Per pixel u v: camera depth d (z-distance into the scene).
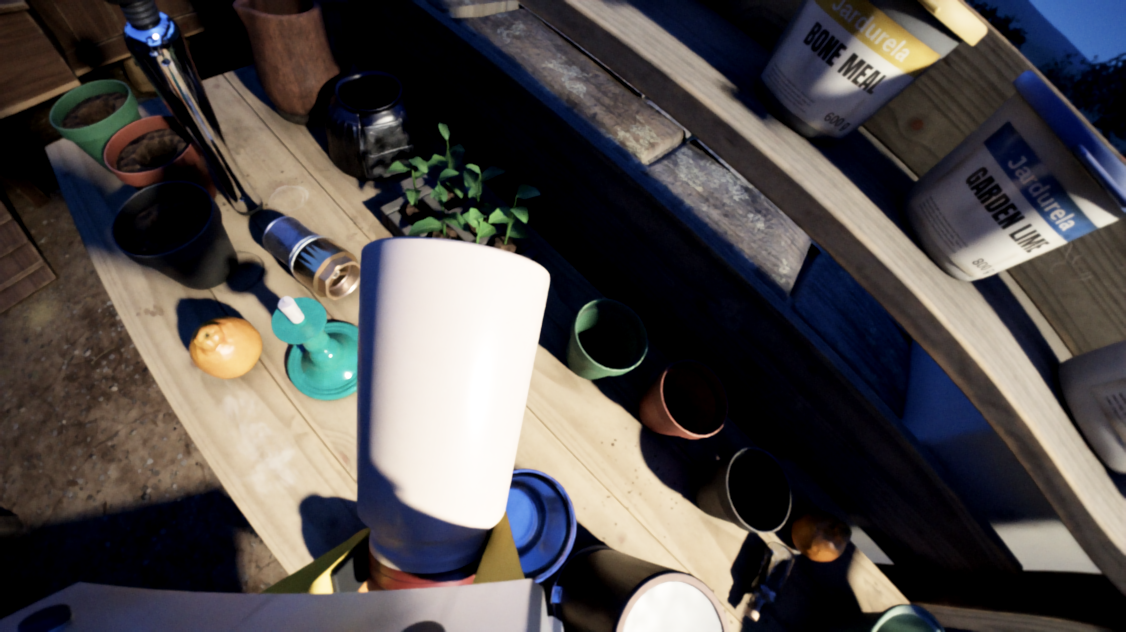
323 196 0.524
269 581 0.929
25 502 0.797
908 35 0.157
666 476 0.480
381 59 0.693
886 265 0.194
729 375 0.570
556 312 0.544
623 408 0.506
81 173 0.434
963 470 0.437
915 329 0.201
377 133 0.491
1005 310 0.224
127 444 0.955
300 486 0.368
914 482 0.434
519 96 0.520
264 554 0.953
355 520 0.369
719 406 0.460
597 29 0.227
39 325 0.991
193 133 0.352
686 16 0.273
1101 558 0.170
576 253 0.851
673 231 0.483
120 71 1.495
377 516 0.093
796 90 0.211
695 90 0.215
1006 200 0.164
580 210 0.580
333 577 0.094
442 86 0.621
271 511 0.351
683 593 0.263
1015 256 0.178
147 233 0.353
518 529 0.405
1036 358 0.212
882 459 0.453
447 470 0.092
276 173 0.520
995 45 0.188
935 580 0.486
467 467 0.095
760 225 0.633
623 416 0.501
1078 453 0.184
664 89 0.224
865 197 0.220
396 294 0.091
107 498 0.883
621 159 0.487
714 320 0.525
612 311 0.484
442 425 0.091
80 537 0.818
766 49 0.293
